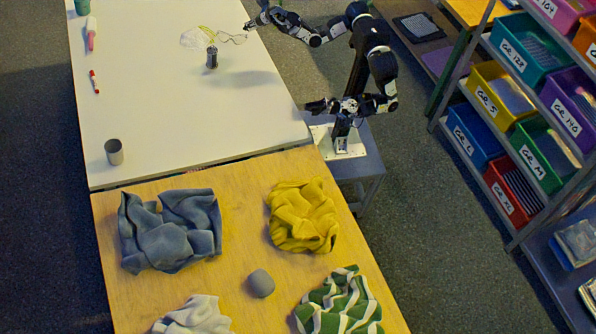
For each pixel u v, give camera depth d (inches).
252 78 87.37
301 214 66.25
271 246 64.91
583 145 76.37
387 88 75.81
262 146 76.94
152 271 61.86
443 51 132.70
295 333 56.28
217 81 86.62
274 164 74.58
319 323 54.43
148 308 58.22
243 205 69.41
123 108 81.60
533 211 98.63
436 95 120.79
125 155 74.94
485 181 105.38
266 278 59.08
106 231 65.70
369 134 99.21
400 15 145.75
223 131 78.86
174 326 52.83
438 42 137.49
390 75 73.37
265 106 82.83
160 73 87.59
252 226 67.05
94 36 93.66
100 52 90.98
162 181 71.88
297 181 70.75
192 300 55.53
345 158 94.67
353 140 96.21
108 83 85.50
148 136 77.68
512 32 99.75
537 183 88.79
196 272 62.00
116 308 57.99
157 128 78.88
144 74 87.30
